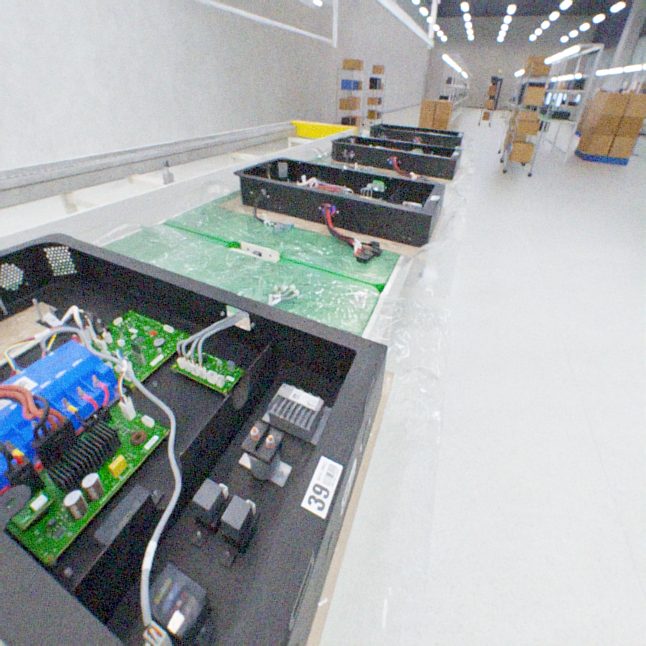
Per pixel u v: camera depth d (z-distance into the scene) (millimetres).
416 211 1081
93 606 306
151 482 439
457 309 2488
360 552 1171
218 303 658
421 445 1532
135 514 334
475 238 3689
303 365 624
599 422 1690
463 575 1131
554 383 1902
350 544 1190
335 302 828
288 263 989
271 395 568
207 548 381
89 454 426
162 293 726
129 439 473
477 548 1199
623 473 1467
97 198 4177
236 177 2102
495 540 1223
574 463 1495
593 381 1931
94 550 374
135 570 349
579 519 1299
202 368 569
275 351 579
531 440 1583
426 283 2792
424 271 2972
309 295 848
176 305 722
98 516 402
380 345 519
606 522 1294
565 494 1377
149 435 480
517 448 1543
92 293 797
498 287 2797
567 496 1371
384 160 2094
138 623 326
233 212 1332
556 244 3660
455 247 3453
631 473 1469
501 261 3226
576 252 3502
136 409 531
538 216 4458
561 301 2658
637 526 1288
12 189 1696
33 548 362
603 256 3449
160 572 360
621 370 2020
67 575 352
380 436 1560
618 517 1312
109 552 312
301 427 490
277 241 1118
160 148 2551
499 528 1258
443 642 992
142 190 4546
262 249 1069
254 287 867
